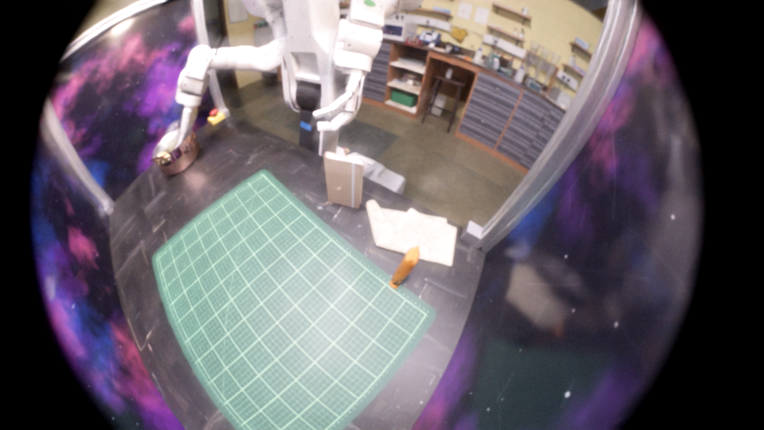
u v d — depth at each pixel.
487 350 0.201
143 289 0.261
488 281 0.334
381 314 0.331
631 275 0.052
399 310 0.337
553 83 1.418
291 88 0.535
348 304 0.339
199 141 0.643
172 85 0.478
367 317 0.326
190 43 0.437
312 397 0.223
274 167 0.555
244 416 0.171
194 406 0.148
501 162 1.934
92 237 0.198
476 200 1.512
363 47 0.339
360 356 0.280
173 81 0.473
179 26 0.341
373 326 0.316
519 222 0.319
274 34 0.435
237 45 2.416
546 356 0.101
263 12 0.364
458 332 0.311
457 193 1.541
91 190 0.254
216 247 0.374
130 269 0.275
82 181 0.202
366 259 0.399
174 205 0.432
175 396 0.143
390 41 1.731
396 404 0.226
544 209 0.243
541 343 0.119
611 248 0.085
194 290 0.302
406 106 2.327
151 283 0.278
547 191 0.247
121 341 0.131
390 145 1.876
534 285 0.188
